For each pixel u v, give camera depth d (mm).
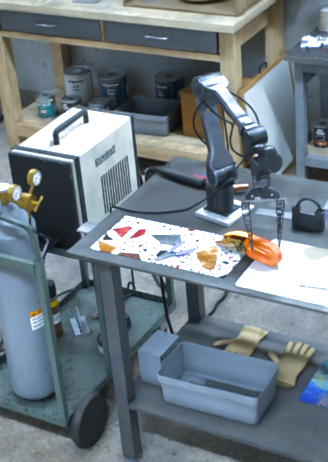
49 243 3623
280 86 5329
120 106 5558
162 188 3523
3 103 5754
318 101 5469
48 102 5746
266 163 2936
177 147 5336
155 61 5862
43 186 3614
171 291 4155
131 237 3251
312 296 2889
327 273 2982
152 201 3450
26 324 3586
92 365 3924
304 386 3519
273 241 3160
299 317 4309
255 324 4292
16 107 5762
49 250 3692
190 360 3611
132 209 3414
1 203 3443
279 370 3577
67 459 3687
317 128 5219
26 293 3530
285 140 5410
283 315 4331
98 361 3942
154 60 5862
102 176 3712
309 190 3423
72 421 3626
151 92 5977
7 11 5432
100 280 3294
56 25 5295
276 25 5271
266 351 3704
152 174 3687
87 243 3249
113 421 3843
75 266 4806
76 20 5239
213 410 3414
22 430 3843
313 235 3175
